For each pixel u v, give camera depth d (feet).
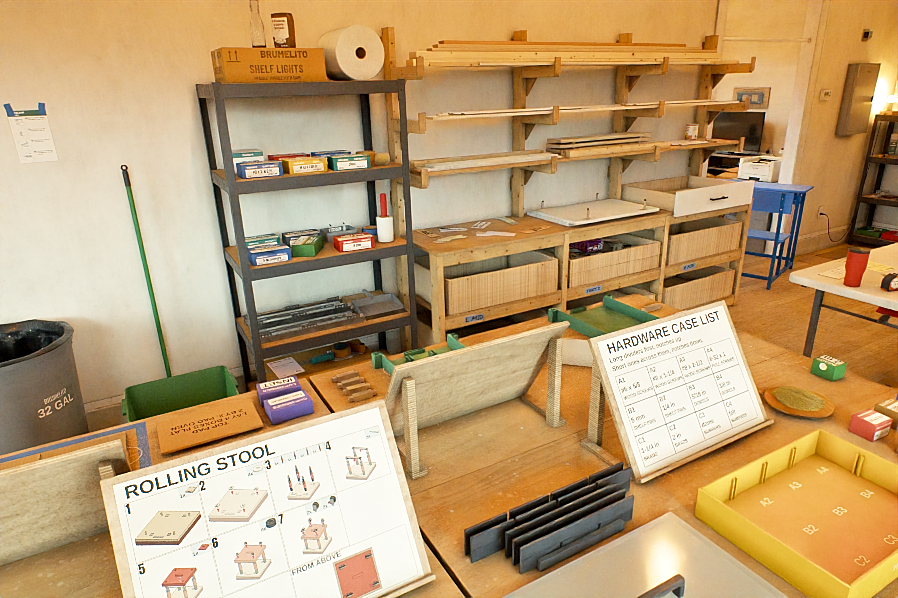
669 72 14.022
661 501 3.932
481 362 4.356
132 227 9.324
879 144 19.617
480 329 12.953
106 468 3.126
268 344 9.346
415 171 10.347
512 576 3.365
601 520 3.603
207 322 10.342
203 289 10.144
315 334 9.681
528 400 5.154
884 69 18.475
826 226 19.471
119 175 9.029
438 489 4.104
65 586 3.373
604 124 13.498
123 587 2.742
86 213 8.959
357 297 11.333
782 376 5.530
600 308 7.257
